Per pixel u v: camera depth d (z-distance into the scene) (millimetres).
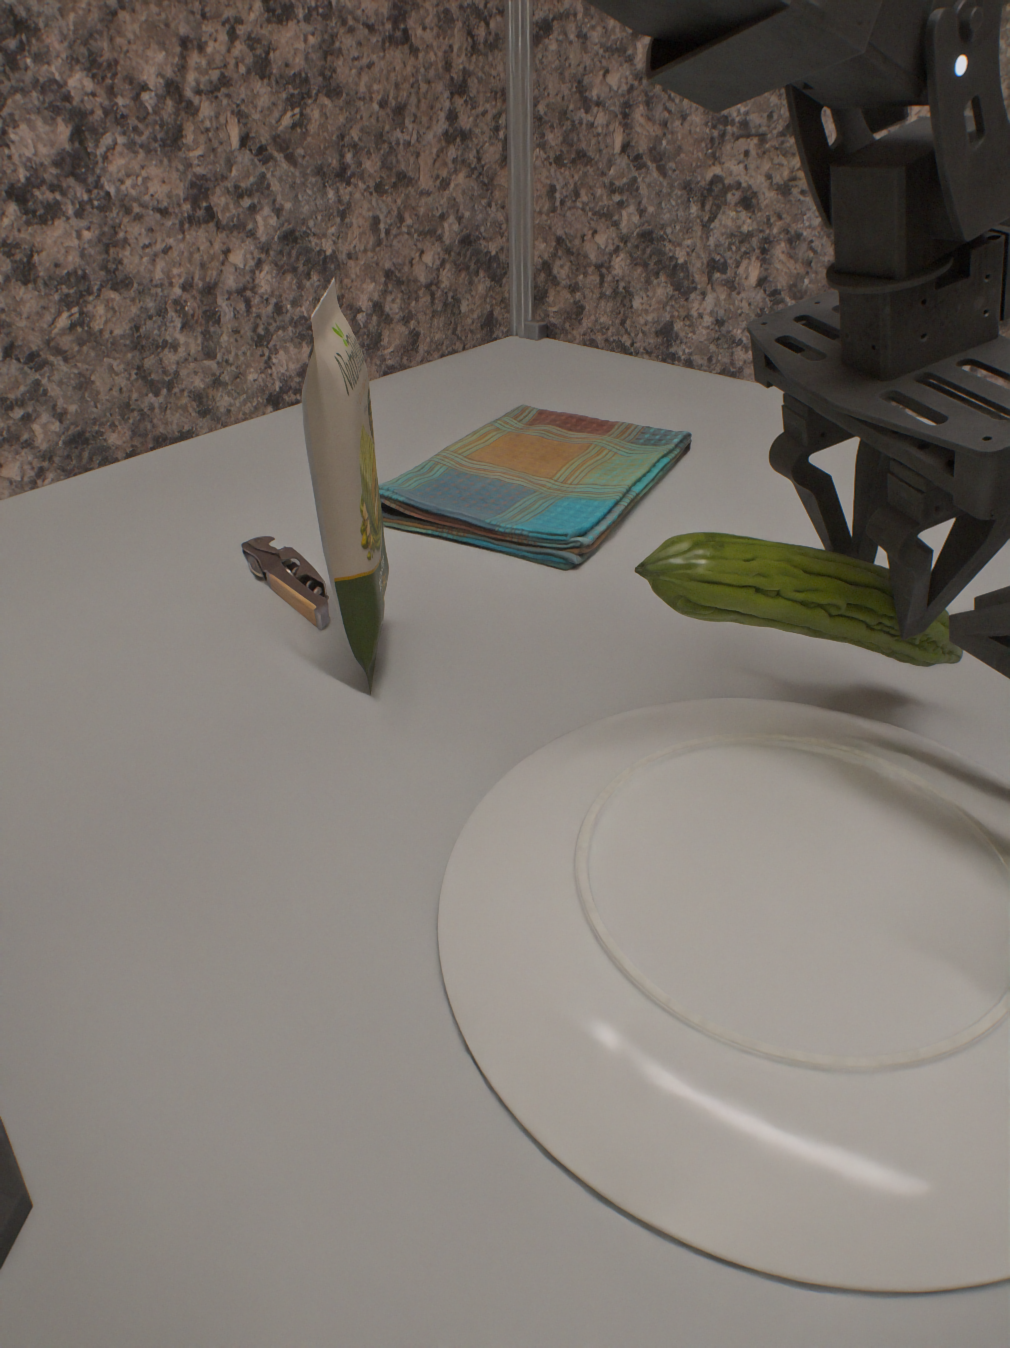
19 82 613
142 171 692
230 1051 316
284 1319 249
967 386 307
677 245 898
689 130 841
